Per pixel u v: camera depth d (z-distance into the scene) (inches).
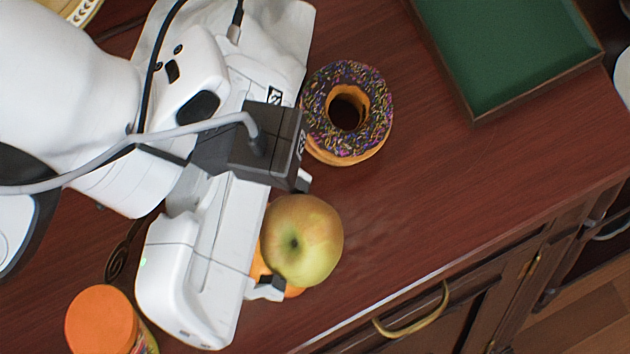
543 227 49.25
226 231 29.26
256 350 40.66
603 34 53.05
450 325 57.44
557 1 46.96
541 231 49.67
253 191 30.04
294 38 46.08
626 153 44.28
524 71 45.52
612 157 44.20
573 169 43.95
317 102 41.97
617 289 79.45
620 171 44.01
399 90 45.26
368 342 50.72
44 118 24.67
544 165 43.99
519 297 60.04
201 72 26.42
